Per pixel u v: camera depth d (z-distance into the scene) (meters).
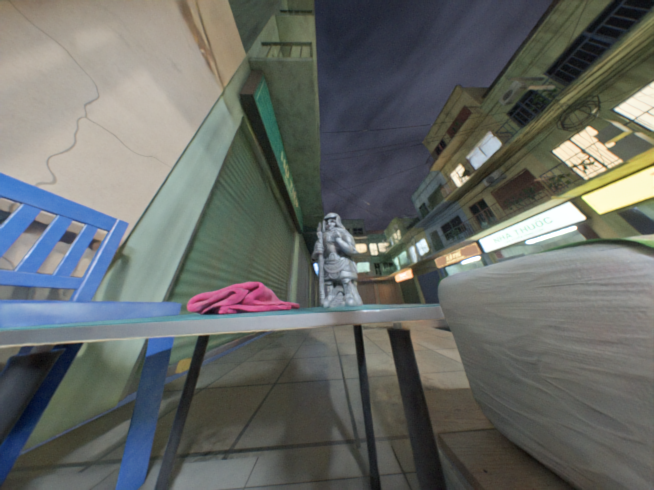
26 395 0.164
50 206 0.464
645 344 0.134
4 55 0.443
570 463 0.180
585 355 0.164
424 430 0.157
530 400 0.211
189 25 1.087
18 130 0.460
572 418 0.175
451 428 0.297
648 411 0.133
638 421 0.137
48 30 0.517
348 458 0.386
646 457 0.134
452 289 0.340
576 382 0.170
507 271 0.242
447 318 0.360
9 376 0.160
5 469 0.365
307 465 0.375
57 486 0.357
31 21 0.487
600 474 0.159
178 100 0.981
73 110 0.563
